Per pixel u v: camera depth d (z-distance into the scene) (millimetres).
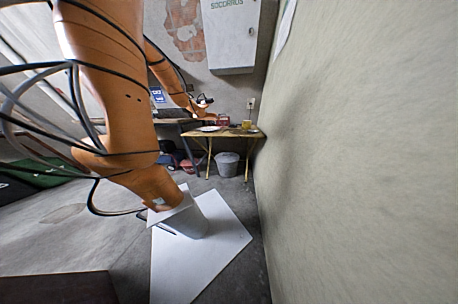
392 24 110
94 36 119
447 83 78
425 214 83
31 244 546
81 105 116
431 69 85
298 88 295
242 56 645
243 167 1264
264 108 752
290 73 355
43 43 844
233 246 517
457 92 74
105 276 416
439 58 82
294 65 330
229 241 537
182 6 623
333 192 165
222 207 729
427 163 84
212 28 582
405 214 93
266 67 761
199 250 504
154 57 256
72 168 1085
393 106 105
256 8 518
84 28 115
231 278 424
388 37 113
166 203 277
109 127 138
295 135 293
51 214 709
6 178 779
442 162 78
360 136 133
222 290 396
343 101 159
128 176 203
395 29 108
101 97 132
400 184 97
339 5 178
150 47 242
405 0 102
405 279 91
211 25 575
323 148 191
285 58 411
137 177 208
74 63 113
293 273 255
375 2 127
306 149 240
